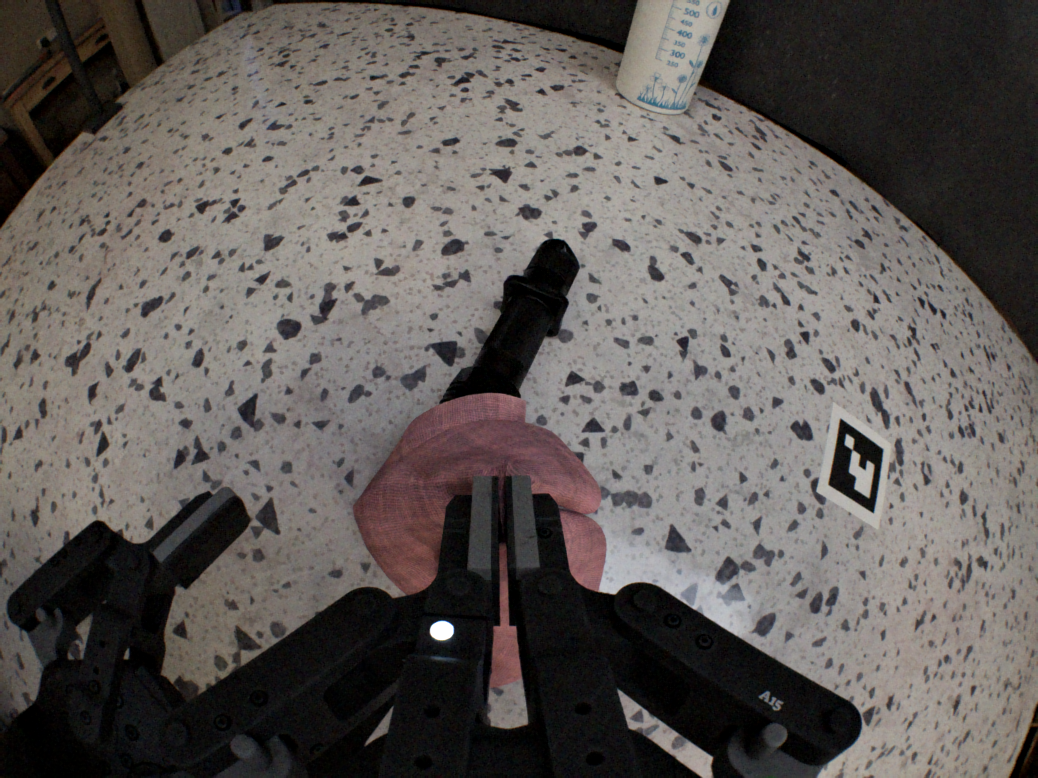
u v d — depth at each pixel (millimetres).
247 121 325
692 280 280
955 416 265
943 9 145
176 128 325
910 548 217
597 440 232
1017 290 311
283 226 273
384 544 160
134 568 92
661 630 73
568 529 157
